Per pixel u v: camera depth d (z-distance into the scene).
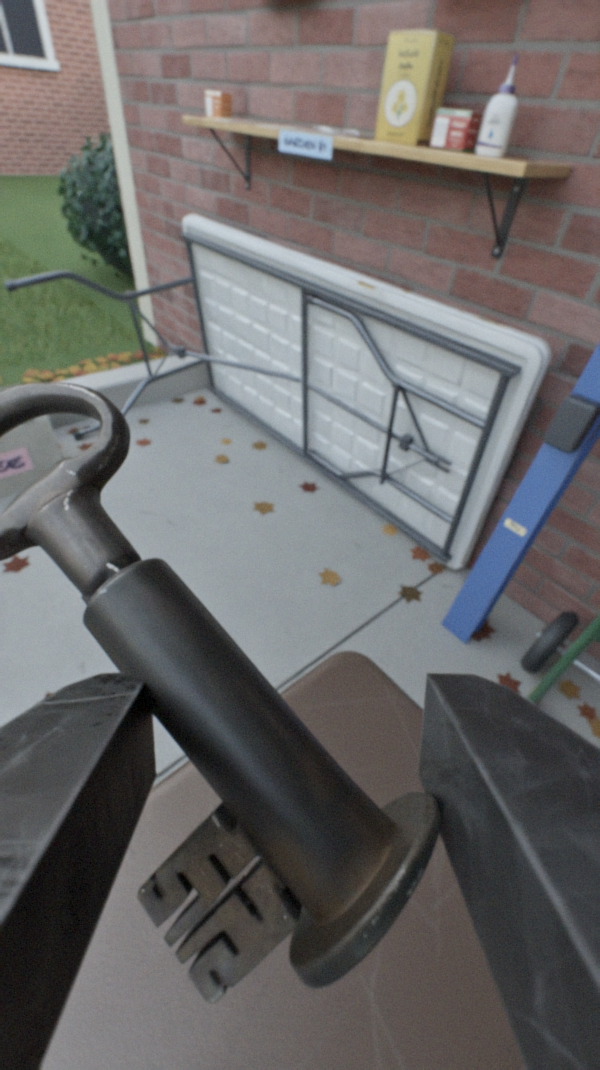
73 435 1.879
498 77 0.916
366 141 0.995
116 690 0.086
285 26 1.226
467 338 1.073
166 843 0.305
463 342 1.086
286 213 1.493
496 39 0.894
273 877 0.083
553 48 0.838
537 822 0.058
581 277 0.945
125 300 1.710
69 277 1.549
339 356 1.435
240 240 1.522
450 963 0.272
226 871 0.086
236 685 0.088
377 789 0.339
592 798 0.062
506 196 0.992
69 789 0.062
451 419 1.223
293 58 1.246
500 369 0.993
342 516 1.661
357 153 1.215
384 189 1.196
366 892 0.074
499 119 0.855
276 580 1.413
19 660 1.154
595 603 1.215
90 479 0.111
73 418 1.981
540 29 0.839
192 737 0.085
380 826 0.082
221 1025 0.247
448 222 1.107
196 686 0.087
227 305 1.807
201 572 1.414
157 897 0.083
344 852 0.077
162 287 1.767
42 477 0.110
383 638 1.284
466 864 0.072
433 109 0.956
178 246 2.066
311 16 1.161
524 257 1.010
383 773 0.348
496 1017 0.257
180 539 1.513
